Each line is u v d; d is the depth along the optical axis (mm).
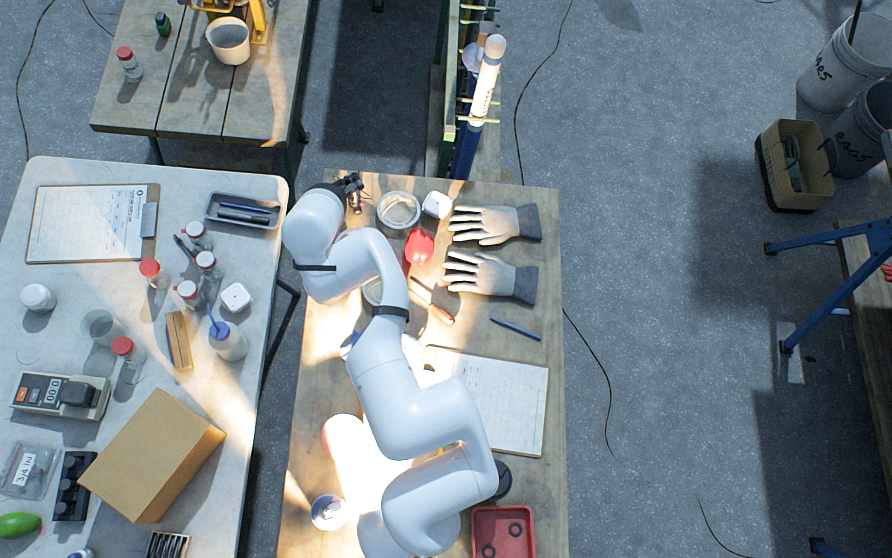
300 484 1410
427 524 866
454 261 1649
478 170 2670
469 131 1906
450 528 931
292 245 897
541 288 1648
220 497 1437
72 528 1381
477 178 2655
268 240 1679
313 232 889
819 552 2257
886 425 2159
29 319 1536
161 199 1689
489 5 2944
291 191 2454
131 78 1977
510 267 1636
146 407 1340
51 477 1413
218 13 2057
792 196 2664
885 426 2157
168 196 1694
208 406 1507
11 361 1495
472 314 1602
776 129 2771
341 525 1388
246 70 2034
